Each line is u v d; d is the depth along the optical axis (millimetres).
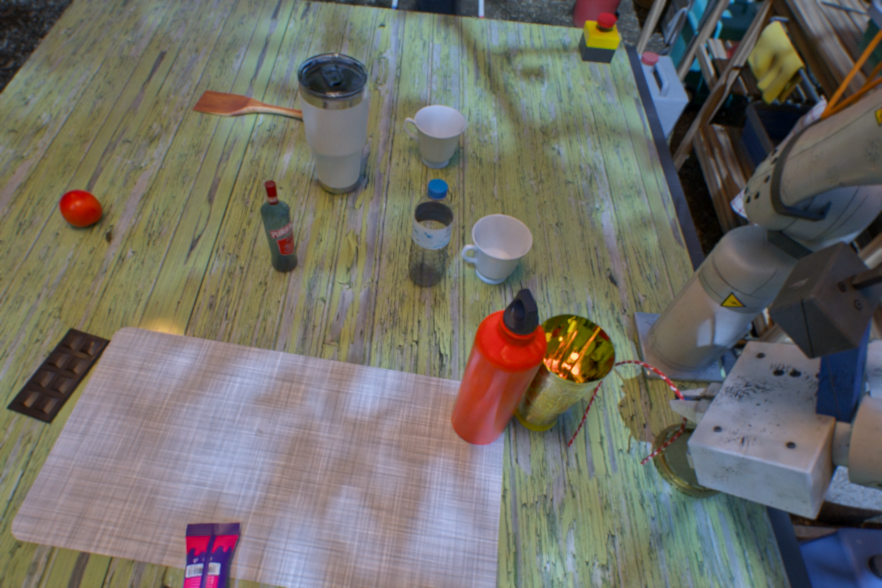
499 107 1070
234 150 944
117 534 590
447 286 814
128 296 762
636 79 1168
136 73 1043
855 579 1167
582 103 1099
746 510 659
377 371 725
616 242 891
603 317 805
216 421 670
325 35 1165
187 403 680
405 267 828
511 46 1197
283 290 788
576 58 1190
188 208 862
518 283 828
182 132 960
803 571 627
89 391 678
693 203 2284
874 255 1232
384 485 642
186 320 748
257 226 852
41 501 602
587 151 1016
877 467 375
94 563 573
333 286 798
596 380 601
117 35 1107
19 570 564
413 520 622
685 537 636
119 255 800
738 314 633
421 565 596
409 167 953
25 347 706
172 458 640
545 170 977
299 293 787
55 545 579
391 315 778
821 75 1460
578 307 811
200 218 852
